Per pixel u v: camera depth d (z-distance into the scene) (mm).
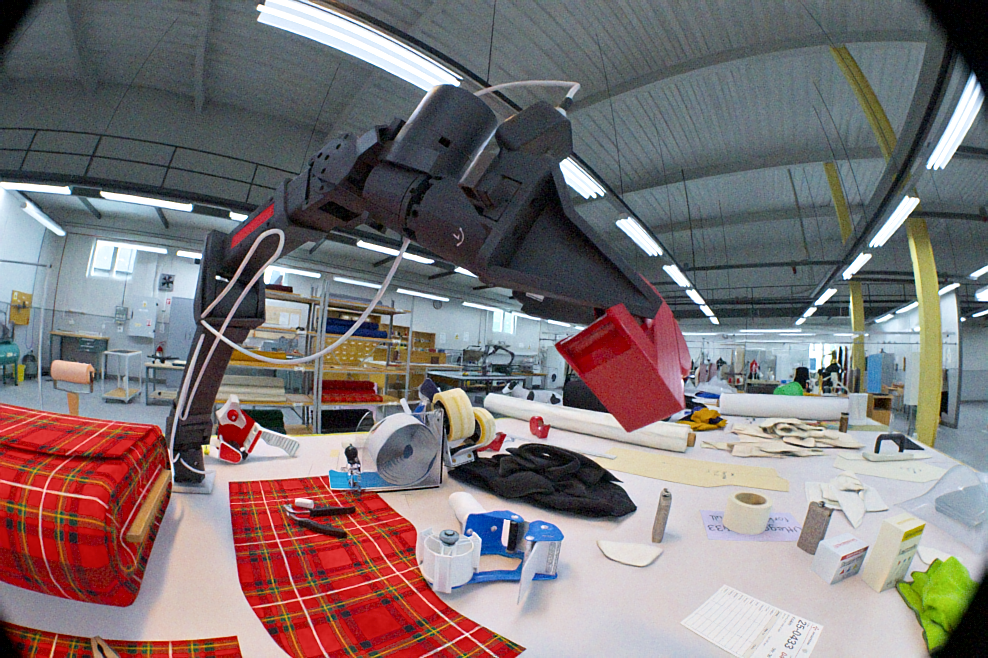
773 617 162
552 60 4419
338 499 485
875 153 2880
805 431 770
